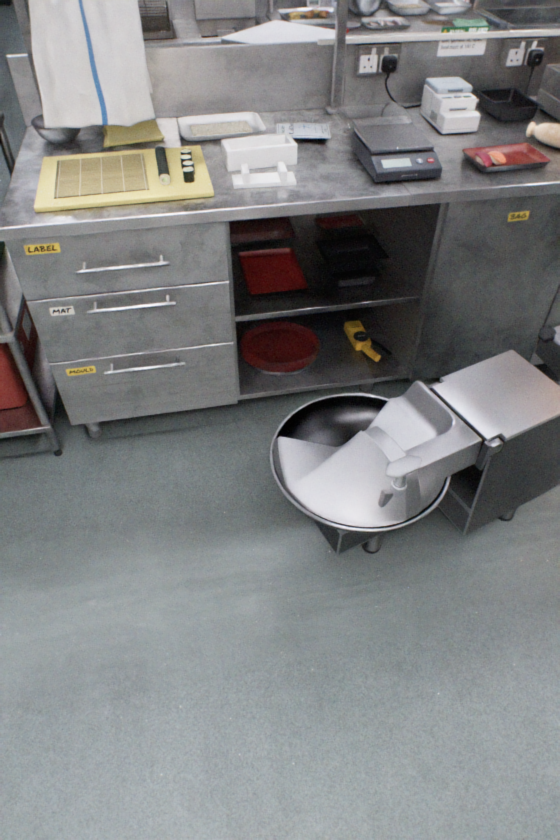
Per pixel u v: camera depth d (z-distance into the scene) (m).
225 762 1.358
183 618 1.604
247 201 1.501
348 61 1.909
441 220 1.675
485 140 1.806
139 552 1.748
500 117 1.915
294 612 1.619
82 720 1.419
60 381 1.790
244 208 1.480
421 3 3.302
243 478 1.948
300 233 2.146
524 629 1.589
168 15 2.870
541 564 1.729
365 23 3.066
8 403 1.924
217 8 3.084
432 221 1.707
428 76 1.990
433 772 1.347
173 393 1.914
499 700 1.459
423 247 1.795
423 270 1.818
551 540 1.787
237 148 1.671
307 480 1.382
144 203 1.490
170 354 1.799
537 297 1.926
